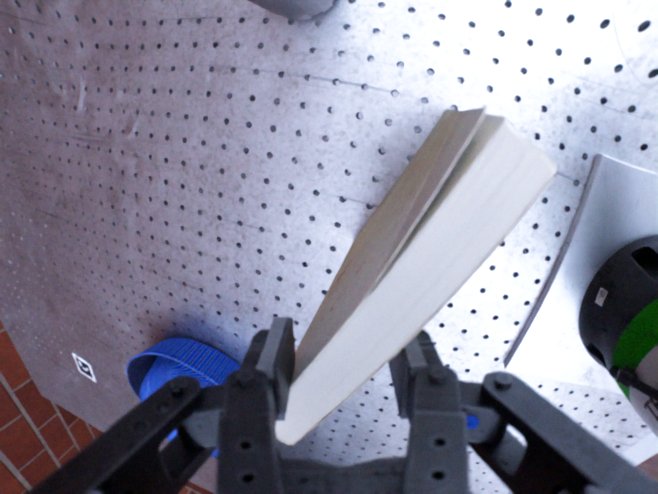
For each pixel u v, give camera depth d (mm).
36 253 487
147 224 378
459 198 80
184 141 325
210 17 259
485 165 75
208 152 320
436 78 245
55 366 668
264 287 371
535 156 70
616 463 54
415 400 81
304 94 276
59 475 53
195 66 284
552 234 271
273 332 119
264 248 350
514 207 77
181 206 358
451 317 331
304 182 310
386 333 101
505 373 88
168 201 356
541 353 311
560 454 57
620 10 188
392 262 96
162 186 350
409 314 96
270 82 277
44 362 681
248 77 279
